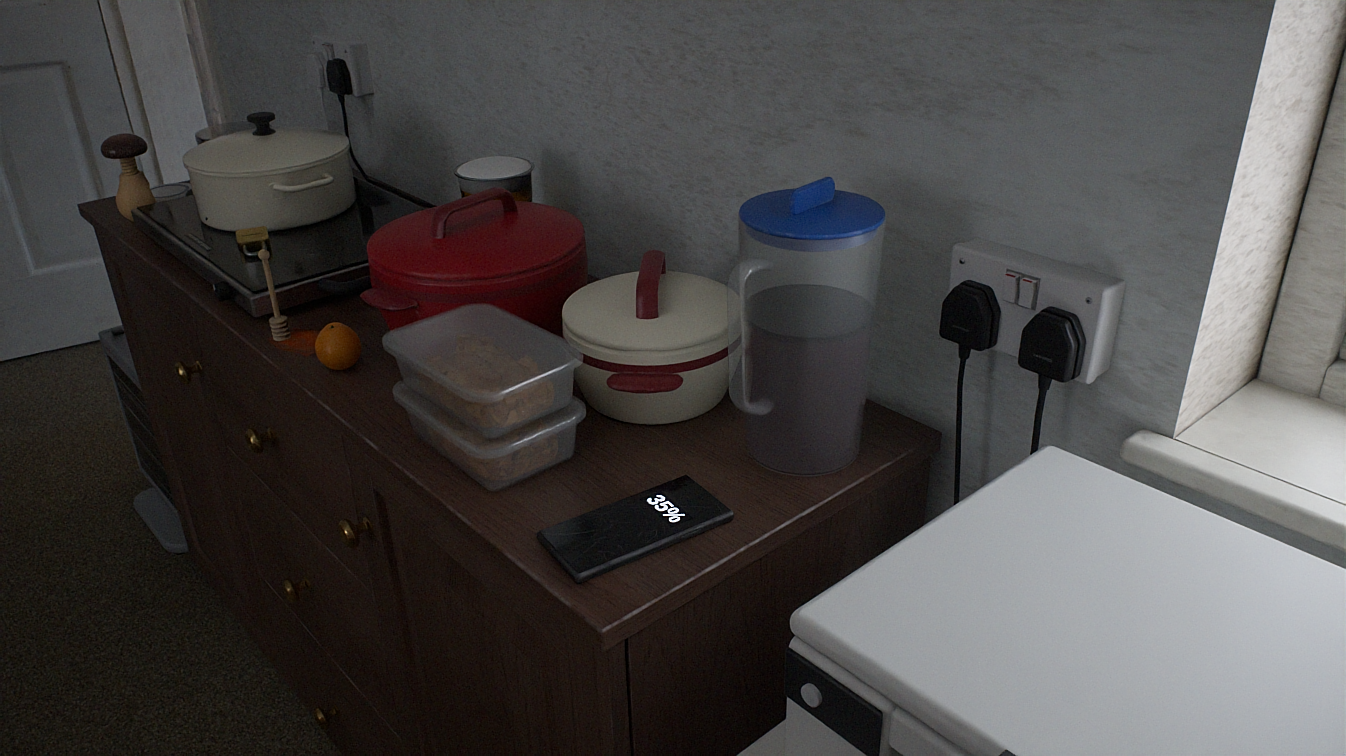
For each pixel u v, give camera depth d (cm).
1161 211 80.8
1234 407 90.1
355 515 117.2
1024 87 86.1
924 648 63.5
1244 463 82.4
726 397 108.7
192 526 196.8
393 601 117.1
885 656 63.0
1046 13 82.7
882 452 98.5
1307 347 90.4
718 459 98.2
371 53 172.1
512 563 85.8
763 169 112.1
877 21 95.0
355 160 179.6
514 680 97.4
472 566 95.9
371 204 154.0
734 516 90.1
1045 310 86.5
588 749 89.4
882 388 109.4
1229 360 89.0
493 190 117.7
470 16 145.9
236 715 178.9
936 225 97.4
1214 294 81.3
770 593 92.9
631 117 126.2
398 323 113.2
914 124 95.6
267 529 150.5
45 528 228.9
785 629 96.6
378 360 118.3
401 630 118.8
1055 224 88.1
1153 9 76.4
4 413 275.3
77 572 214.9
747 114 111.3
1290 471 81.3
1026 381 95.4
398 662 123.1
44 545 223.4
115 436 263.3
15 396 283.6
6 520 231.9
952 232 96.3
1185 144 77.8
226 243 140.9
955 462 98.8
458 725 114.2
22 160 284.4
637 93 123.9
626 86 125.0
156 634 197.6
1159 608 66.2
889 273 103.6
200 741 174.0
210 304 133.6
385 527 112.1
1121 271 85.0
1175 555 70.9
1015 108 87.4
